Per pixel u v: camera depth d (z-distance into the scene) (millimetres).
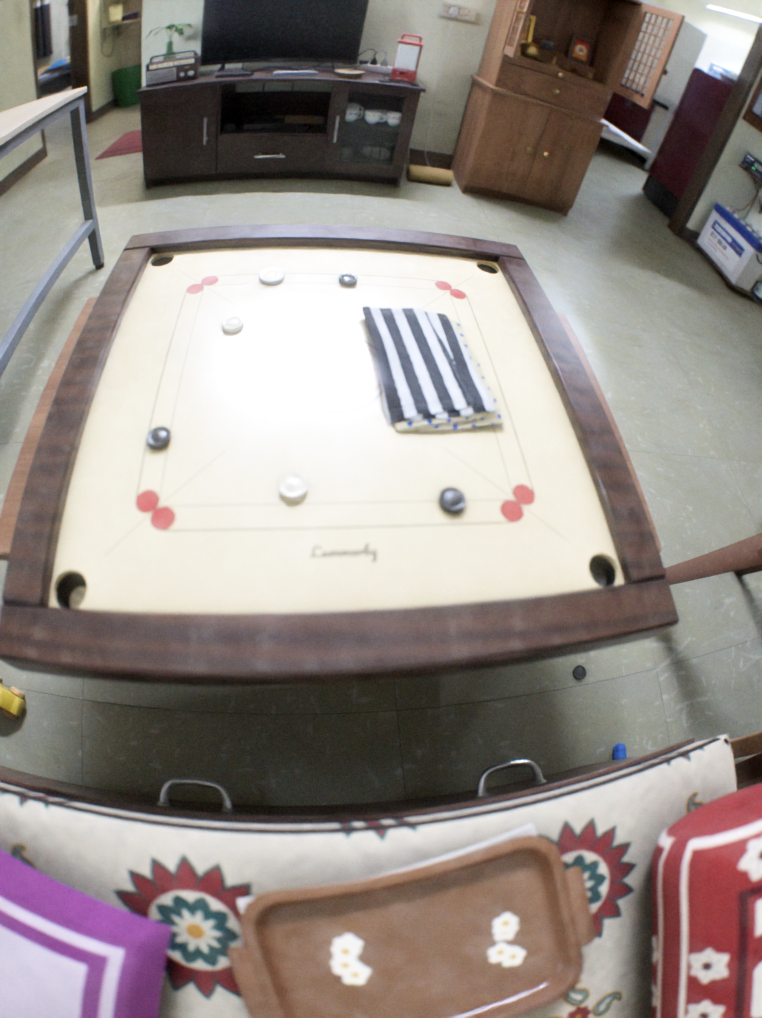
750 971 161
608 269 1920
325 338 659
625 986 270
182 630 412
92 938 202
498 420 617
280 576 476
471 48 1591
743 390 1667
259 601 459
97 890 273
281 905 300
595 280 1822
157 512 486
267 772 757
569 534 557
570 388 666
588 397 664
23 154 1816
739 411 1571
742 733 898
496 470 587
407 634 448
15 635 366
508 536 542
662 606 505
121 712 753
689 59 2372
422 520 535
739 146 1847
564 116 1642
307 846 348
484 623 465
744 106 1582
